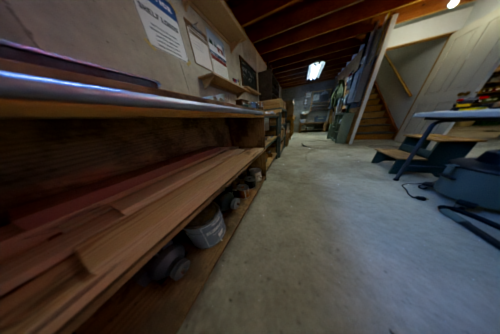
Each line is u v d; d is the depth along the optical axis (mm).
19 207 251
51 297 150
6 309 142
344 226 658
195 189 348
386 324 347
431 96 1777
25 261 182
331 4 1350
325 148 2232
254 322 370
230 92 1378
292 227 679
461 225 609
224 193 663
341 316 367
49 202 261
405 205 765
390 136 2478
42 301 147
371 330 339
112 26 514
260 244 601
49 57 127
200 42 933
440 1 1462
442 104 1629
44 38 384
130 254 201
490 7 1335
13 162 246
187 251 488
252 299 418
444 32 1629
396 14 1493
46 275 174
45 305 143
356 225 658
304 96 4523
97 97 113
